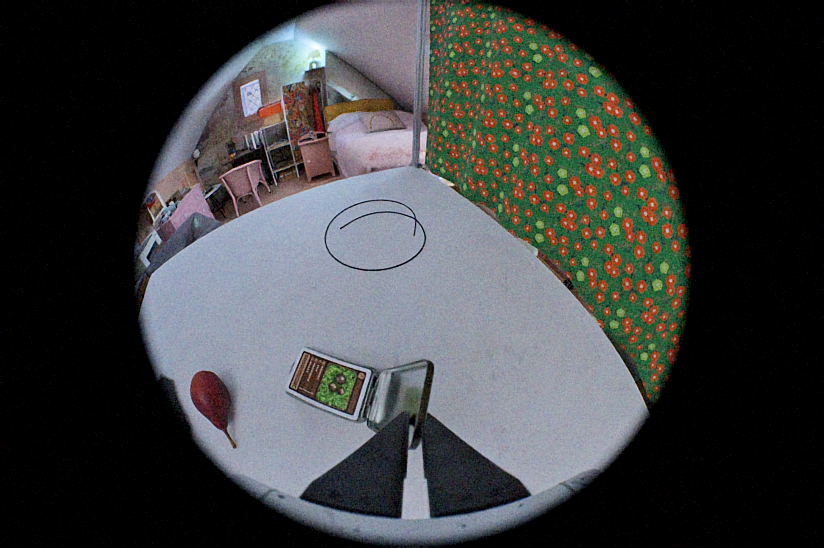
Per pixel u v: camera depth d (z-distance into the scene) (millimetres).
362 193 512
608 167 186
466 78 323
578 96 151
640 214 155
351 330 261
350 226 413
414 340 256
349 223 417
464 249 376
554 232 337
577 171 237
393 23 697
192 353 186
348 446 160
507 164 375
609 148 166
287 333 249
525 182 334
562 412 175
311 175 2492
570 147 222
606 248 237
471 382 219
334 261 345
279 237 388
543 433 161
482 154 400
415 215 444
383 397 191
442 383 219
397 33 834
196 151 1413
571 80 140
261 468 108
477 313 285
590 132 177
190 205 1132
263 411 168
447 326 271
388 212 447
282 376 206
